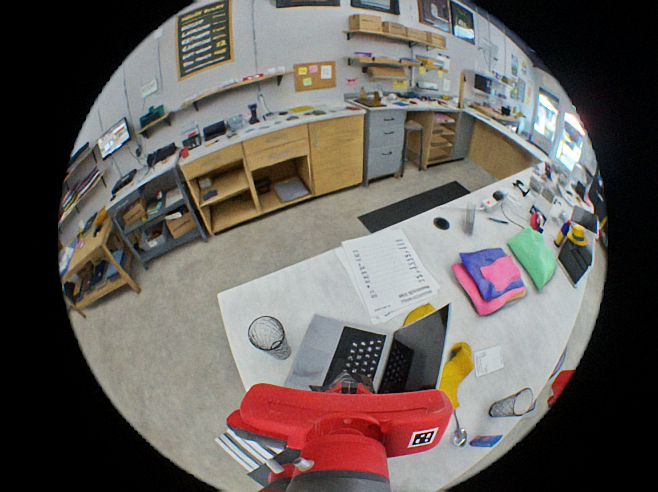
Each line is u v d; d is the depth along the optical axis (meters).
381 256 0.737
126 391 0.856
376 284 0.670
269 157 1.771
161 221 1.936
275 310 0.625
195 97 1.332
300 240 2.023
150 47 0.715
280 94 1.823
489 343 0.497
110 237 1.536
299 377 0.483
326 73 1.825
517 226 0.808
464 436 0.308
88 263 1.396
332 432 0.132
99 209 1.384
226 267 1.846
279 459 0.293
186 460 0.594
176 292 1.659
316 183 2.167
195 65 1.180
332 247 1.958
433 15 1.418
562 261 0.617
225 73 1.410
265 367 0.509
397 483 0.244
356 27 1.365
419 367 0.365
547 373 0.341
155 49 0.776
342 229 2.091
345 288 0.668
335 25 1.419
